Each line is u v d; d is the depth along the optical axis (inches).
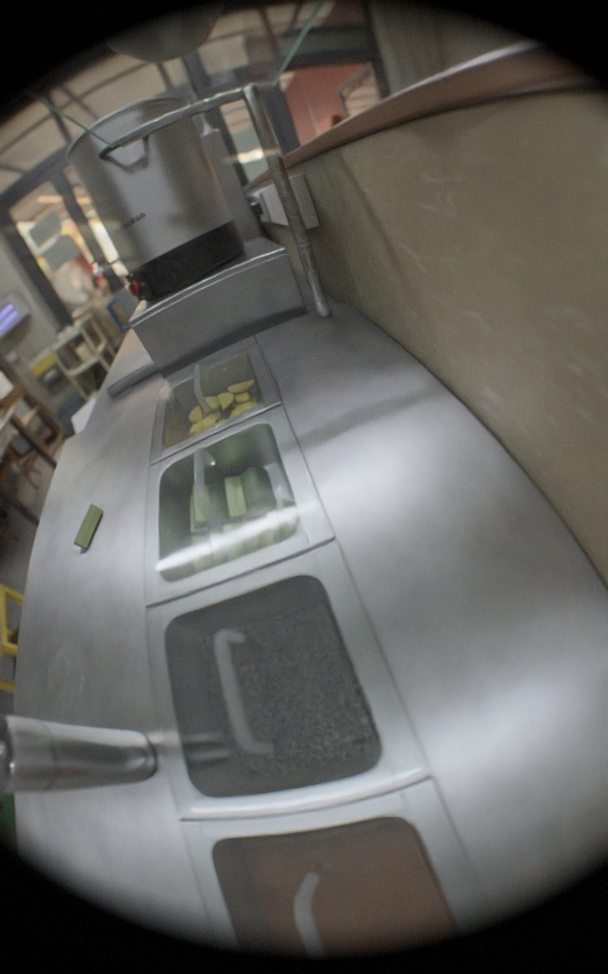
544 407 7.39
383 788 5.04
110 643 9.27
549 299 5.40
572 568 7.03
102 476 15.64
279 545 10.09
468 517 9.07
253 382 19.05
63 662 9.03
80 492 15.47
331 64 46.05
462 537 8.75
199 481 15.25
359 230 12.79
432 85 3.59
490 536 8.49
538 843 3.00
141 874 3.74
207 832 4.72
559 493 7.96
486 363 9.32
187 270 18.04
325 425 13.05
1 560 71.02
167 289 18.73
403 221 9.16
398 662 7.17
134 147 10.61
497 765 4.70
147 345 19.74
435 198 6.87
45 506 16.00
